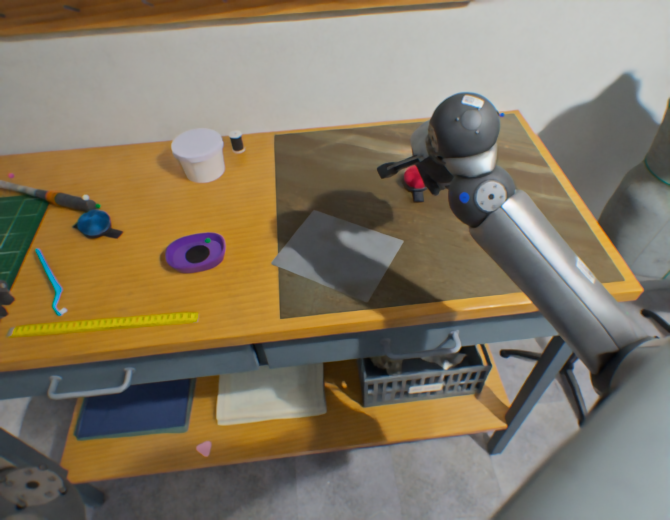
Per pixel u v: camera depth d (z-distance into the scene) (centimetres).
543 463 15.4
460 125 47.9
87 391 78.2
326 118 109.7
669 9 99.4
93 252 84.5
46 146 106.7
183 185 96.6
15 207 93.0
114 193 95.4
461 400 132.1
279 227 87.1
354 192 93.2
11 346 71.7
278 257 81.9
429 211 88.9
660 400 13.1
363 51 98.5
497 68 105.1
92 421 125.5
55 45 90.5
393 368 136.0
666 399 13.0
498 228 49.8
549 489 12.1
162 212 91.2
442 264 80.0
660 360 14.7
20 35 88.4
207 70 97.7
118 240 86.4
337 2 88.7
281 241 84.7
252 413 127.5
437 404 131.6
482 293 75.7
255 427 128.6
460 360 136.0
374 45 97.8
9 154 107.1
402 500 137.0
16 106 98.8
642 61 108.0
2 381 79.3
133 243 85.8
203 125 107.3
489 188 49.2
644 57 107.3
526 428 150.1
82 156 104.3
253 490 139.9
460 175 50.7
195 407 132.9
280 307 74.9
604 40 103.0
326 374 138.6
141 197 94.4
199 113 104.9
